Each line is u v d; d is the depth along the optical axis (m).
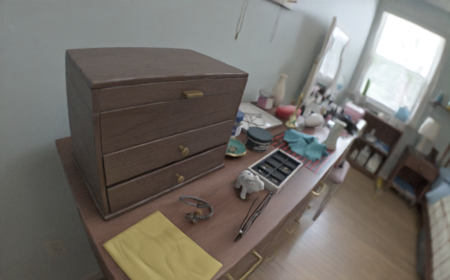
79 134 0.307
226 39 0.720
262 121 0.844
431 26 1.712
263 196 0.481
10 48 0.274
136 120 0.279
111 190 0.299
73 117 0.320
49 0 0.289
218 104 0.400
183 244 0.324
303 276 1.165
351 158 2.638
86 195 0.346
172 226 0.349
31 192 0.445
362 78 2.604
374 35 2.252
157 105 0.294
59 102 0.420
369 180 2.440
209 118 0.401
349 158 2.653
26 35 0.289
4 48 0.263
